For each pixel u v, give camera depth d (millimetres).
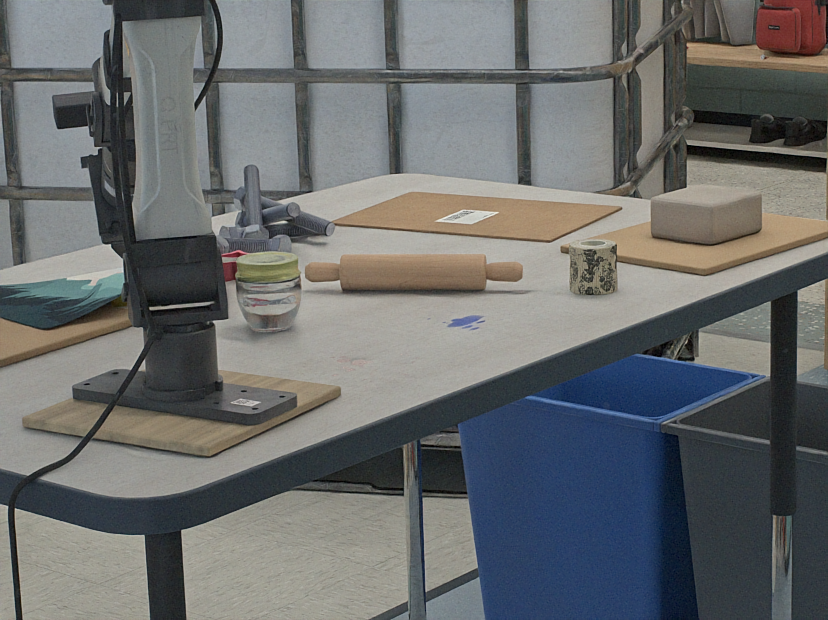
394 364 2047
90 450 1818
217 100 3755
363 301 2292
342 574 3476
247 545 3620
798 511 2831
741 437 2848
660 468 2974
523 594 3180
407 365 2042
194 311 1904
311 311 2257
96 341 2167
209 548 3612
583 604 3112
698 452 2907
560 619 3148
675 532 3036
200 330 1880
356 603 3353
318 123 3734
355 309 2259
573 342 2103
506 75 3595
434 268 2306
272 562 3539
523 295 2294
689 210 2461
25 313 2247
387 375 2011
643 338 2172
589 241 2308
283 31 3710
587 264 2277
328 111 3724
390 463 4019
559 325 2168
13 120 3862
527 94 3615
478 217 2679
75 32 3807
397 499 3822
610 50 3689
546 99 3629
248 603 3368
